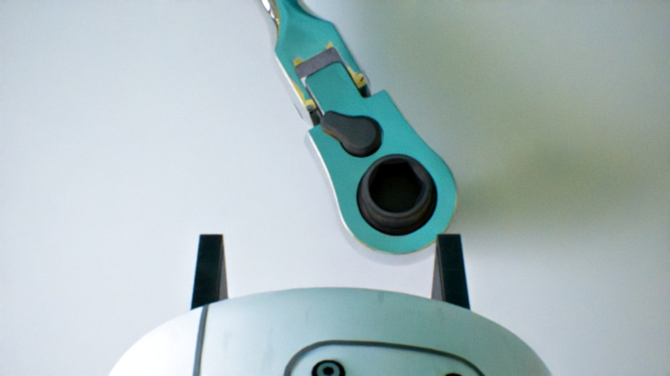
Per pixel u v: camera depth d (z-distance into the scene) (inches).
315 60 9.68
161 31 10.34
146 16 10.35
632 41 10.35
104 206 10.10
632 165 10.19
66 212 10.09
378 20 10.37
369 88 9.59
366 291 6.64
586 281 10.04
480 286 10.02
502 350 6.53
